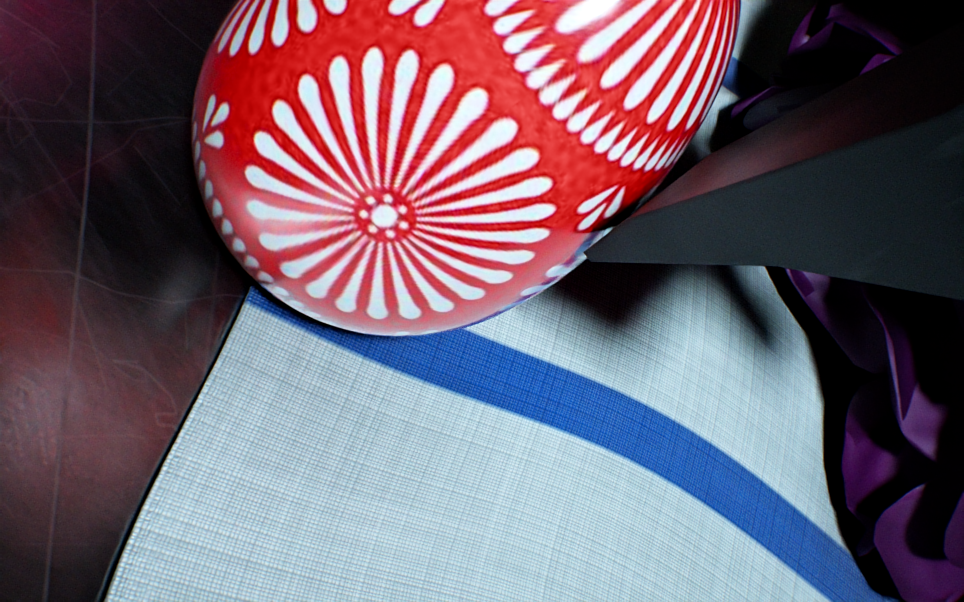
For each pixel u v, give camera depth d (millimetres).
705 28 166
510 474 232
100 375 186
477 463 227
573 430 248
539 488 236
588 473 246
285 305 212
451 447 225
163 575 178
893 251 127
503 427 236
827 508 295
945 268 122
